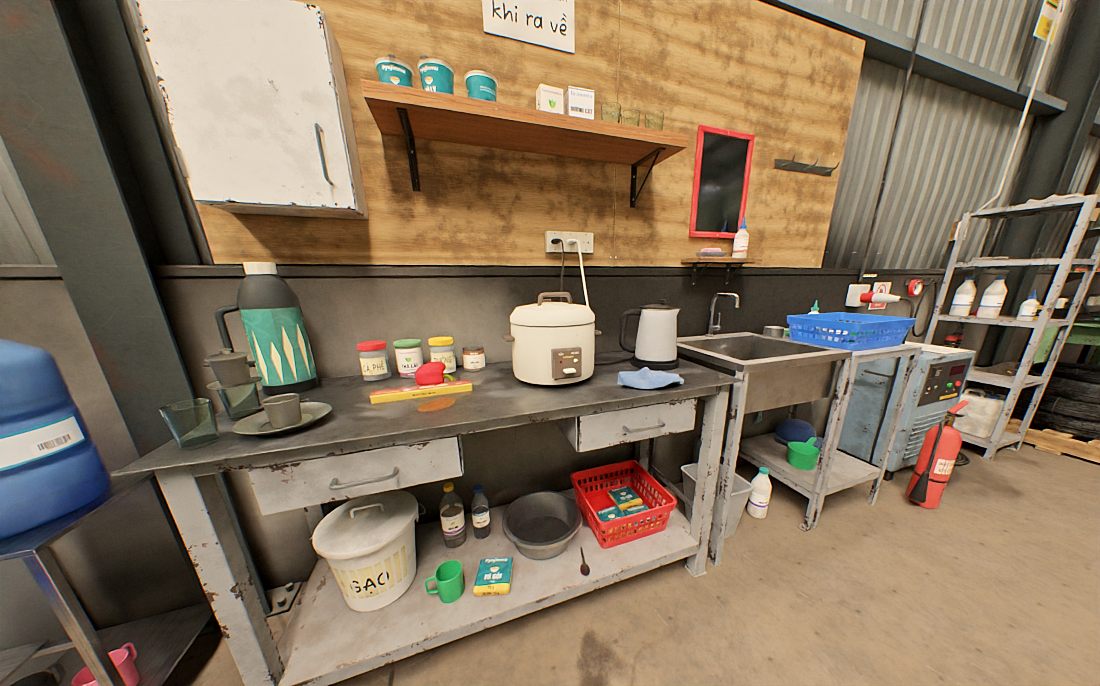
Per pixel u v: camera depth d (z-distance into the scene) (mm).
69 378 878
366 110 947
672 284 1464
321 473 691
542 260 1235
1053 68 2194
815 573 1260
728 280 1551
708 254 1371
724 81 1302
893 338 1386
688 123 1295
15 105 669
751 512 1560
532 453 1439
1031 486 1770
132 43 839
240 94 750
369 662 850
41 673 764
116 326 803
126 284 791
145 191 886
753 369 1079
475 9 974
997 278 1961
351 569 896
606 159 1193
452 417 768
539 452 1450
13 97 665
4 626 838
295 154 808
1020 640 1024
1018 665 958
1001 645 1010
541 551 1108
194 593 1118
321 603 991
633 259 1365
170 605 1102
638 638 1037
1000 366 2072
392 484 750
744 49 1296
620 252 1337
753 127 1400
